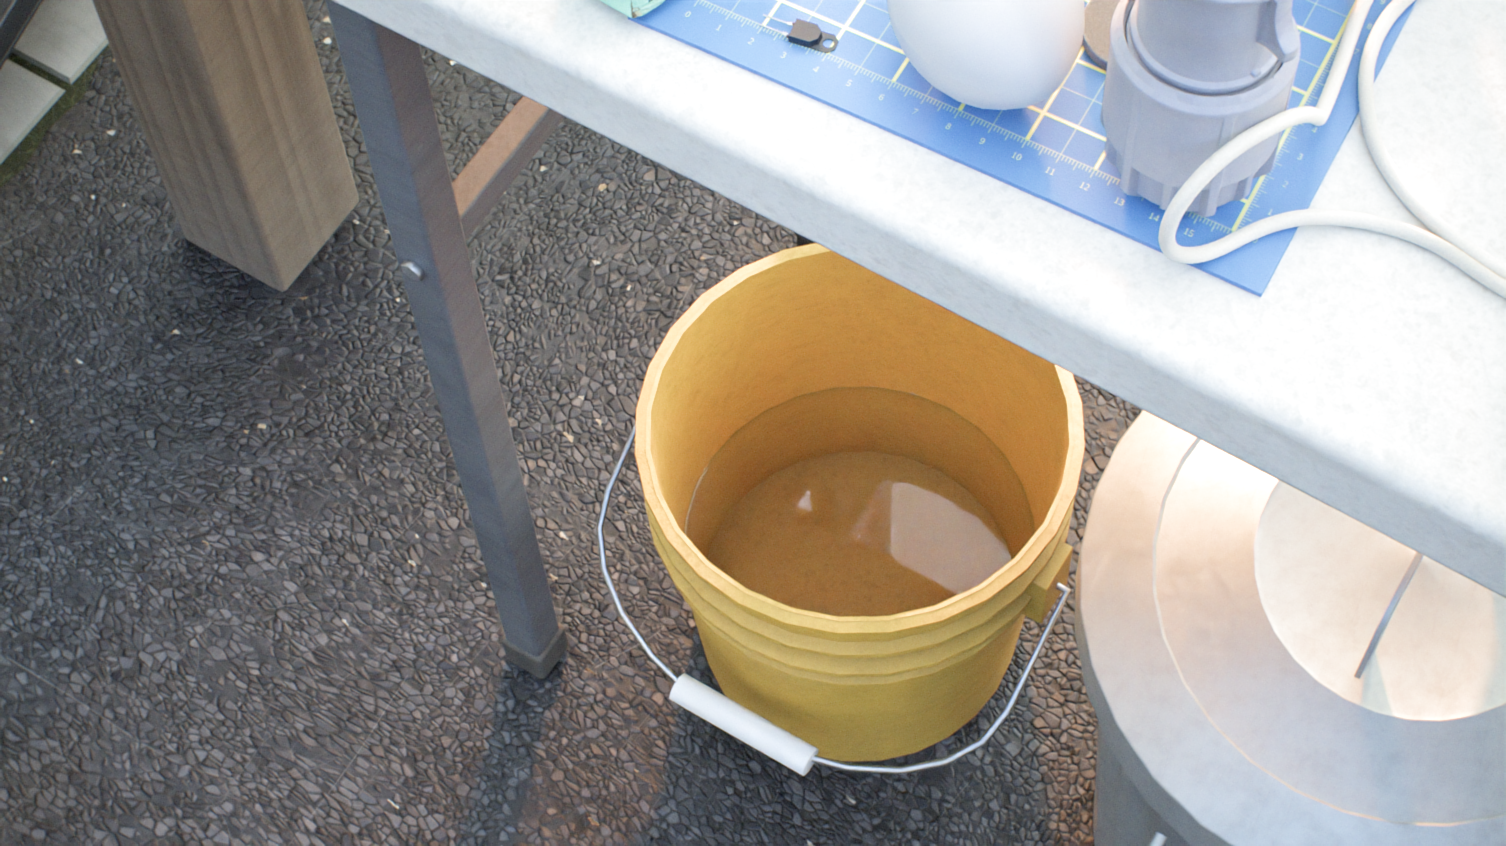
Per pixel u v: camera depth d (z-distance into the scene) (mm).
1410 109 870
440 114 1792
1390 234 842
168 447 1671
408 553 1628
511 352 1696
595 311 1709
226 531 1640
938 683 1449
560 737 1564
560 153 1772
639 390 1679
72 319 1722
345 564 1626
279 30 1558
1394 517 819
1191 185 792
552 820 1539
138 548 1636
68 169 1782
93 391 1694
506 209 1751
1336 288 836
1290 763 1171
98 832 1543
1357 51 879
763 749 1462
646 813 1539
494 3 904
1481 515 796
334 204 1729
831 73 881
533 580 1486
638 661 1587
